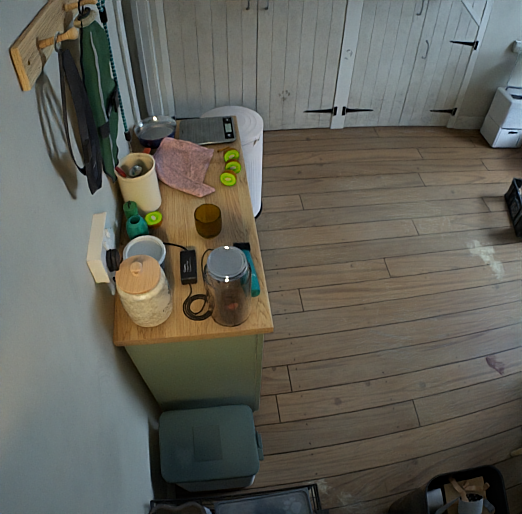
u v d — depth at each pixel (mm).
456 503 1101
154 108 2607
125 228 1281
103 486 763
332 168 2752
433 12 2337
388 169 2763
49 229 695
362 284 2183
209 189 1363
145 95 2508
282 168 2742
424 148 2930
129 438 1053
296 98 2798
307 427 1716
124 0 2011
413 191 2634
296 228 2419
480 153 2933
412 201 2576
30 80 581
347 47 2515
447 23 2402
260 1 2220
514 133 2995
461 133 3085
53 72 727
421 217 2491
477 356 1908
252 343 1155
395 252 2318
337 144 2918
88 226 940
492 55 2602
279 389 1827
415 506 1168
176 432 1299
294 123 2964
